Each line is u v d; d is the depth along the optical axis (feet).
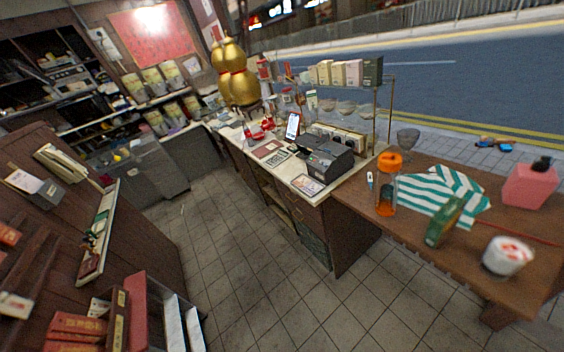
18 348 1.732
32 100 7.540
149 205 9.454
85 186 4.048
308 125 4.990
